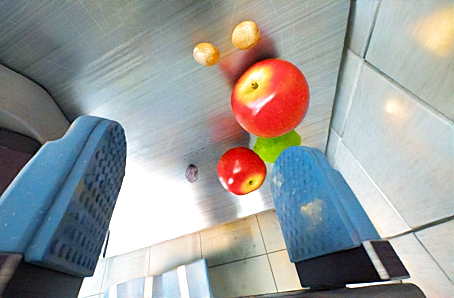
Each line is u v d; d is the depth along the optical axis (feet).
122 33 0.488
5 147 0.455
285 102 0.477
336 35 0.593
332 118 1.004
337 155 1.130
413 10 0.407
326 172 0.242
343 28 0.579
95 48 0.505
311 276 0.243
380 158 0.723
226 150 1.004
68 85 0.573
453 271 0.577
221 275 1.219
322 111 0.882
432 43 0.395
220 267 1.247
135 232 1.609
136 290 1.097
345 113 0.852
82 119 0.189
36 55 0.494
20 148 0.488
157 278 1.117
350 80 0.722
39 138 0.537
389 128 0.614
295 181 0.282
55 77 0.547
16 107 0.477
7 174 0.435
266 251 1.194
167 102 0.687
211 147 0.959
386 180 0.739
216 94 0.697
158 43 0.522
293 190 0.281
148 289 1.079
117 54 0.526
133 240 1.572
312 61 0.654
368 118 0.702
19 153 0.471
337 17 0.549
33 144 0.516
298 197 0.269
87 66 0.538
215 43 0.549
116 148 0.225
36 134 0.525
